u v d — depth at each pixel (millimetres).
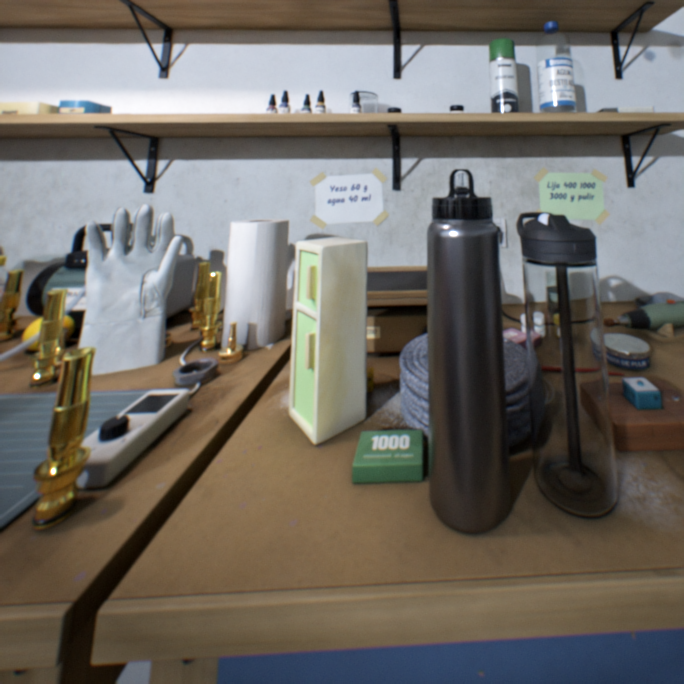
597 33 974
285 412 429
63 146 865
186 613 226
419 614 231
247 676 229
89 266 549
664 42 977
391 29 940
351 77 925
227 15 857
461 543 266
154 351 556
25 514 295
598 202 890
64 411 297
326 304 399
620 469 335
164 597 232
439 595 233
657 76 958
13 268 812
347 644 227
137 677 690
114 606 227
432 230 328
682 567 248
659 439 361
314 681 230
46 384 495
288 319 748
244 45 929
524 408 382
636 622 235
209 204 854
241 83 910
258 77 915
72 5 805
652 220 888
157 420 383
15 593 236
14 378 517
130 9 801
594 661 237
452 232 313
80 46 912
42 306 672
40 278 680
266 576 245
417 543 267
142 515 293
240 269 620
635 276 862
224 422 412
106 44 915
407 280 681
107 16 856
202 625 225
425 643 228
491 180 891
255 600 230
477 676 233
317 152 886
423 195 877
